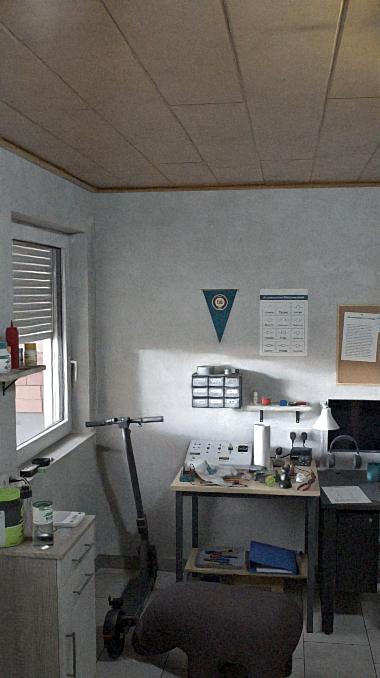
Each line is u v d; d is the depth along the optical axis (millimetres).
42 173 3358
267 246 4103
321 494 3606
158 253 4205
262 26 1621
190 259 4179
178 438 4283
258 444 3890
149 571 4033
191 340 4219
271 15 1555
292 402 4074
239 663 2968
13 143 2894
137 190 4152
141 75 1991
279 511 4225
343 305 4052
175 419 4276
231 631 2953
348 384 4085
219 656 2985
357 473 4020
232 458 3965
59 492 3655
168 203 4171
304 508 4201
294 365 4138
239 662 2962
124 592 3753
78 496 3991
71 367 4192
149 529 4360
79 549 2833
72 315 4164
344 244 4036
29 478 3183
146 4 1494
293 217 4067
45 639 2630
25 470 3208
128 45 1755
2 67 1910
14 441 3045
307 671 3191
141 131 2691
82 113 2414
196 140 2855
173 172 3621
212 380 4076
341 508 3436
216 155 3171
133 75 1990
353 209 4011
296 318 4108
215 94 2186
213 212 4135
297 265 4086
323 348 4104
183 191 4151
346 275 4049
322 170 3564
